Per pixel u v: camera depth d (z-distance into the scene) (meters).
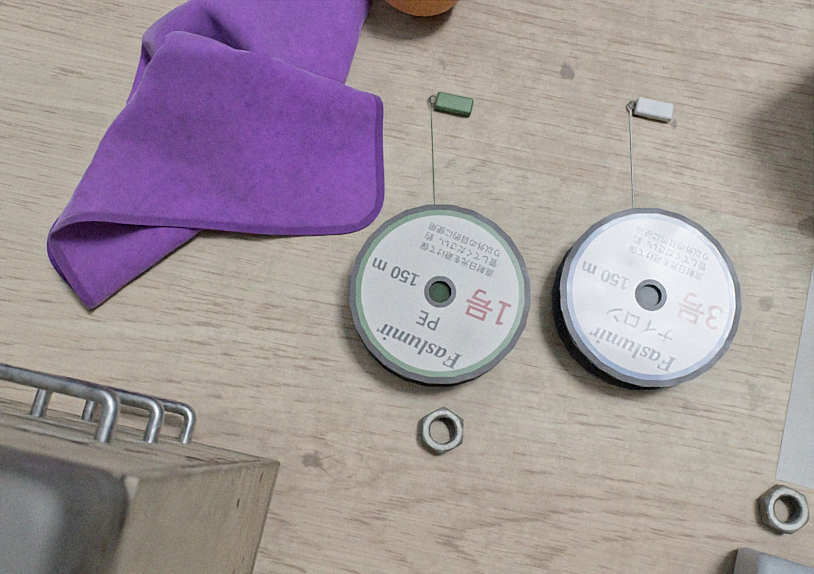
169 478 0.194
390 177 0.402
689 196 0.403
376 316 0.365
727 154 0.408
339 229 0.395
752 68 0.418
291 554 0.365
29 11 0.417
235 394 0.379
